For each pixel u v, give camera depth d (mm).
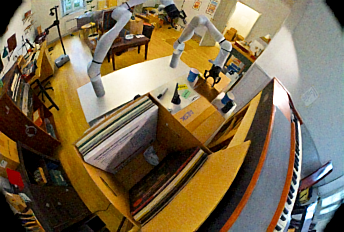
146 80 1094
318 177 751
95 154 287
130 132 381
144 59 2235
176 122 422
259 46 1893
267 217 120
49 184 481
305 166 1141
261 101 499
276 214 111
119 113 372
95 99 846
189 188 273
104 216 773
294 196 198
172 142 554
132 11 3607
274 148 222
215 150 789
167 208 243
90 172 256
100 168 359
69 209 471
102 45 524
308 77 774
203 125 666
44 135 684
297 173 260
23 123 385
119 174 522
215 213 168
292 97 1112
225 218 135
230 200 173
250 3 1849
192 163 352
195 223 130
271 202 141
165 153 653
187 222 145
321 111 726
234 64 2785
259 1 1597
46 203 266
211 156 358
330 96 514
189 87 1002
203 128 656
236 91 1828
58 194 484
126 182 510
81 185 874
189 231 118
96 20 2071
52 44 1932
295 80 971
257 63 1310
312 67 656
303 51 671
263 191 154
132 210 237
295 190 214
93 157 286
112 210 849
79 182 883
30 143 514
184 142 468
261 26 2141
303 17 371
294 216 831
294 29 606
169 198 276
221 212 158
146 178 485
